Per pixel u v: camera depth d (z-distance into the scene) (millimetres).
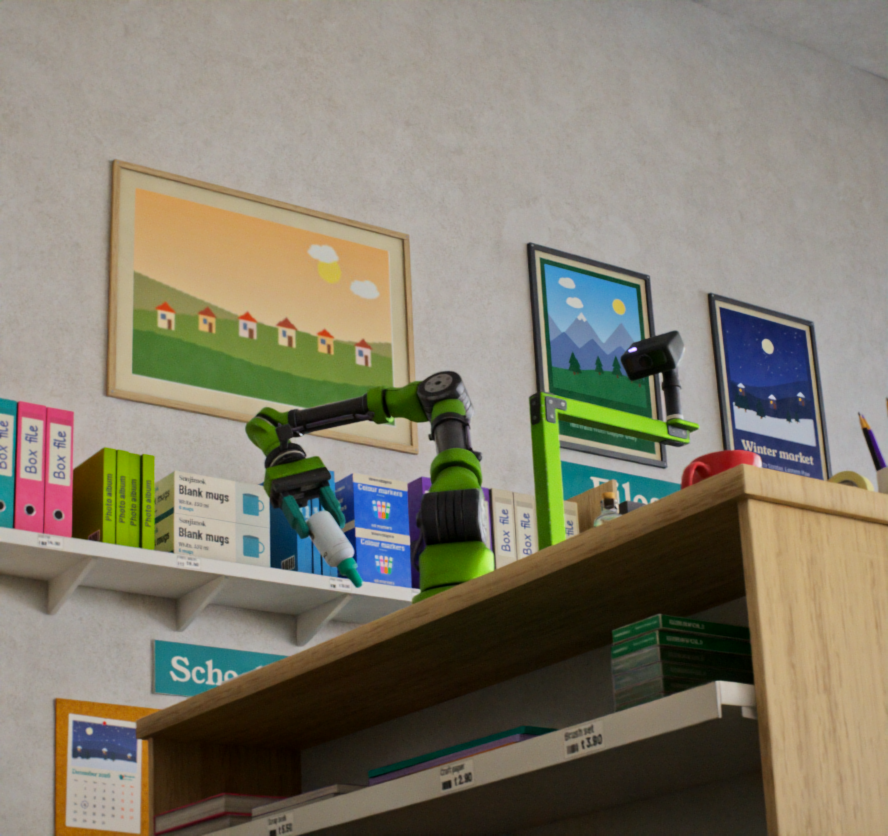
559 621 2302
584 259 6177
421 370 5657
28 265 4989
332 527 2988
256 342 5331
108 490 4607
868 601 1940
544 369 5933
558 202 6216
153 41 5463
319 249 5565
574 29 6537
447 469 2824
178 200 5327
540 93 6333
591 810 2375
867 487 2064
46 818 4529
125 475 4647
